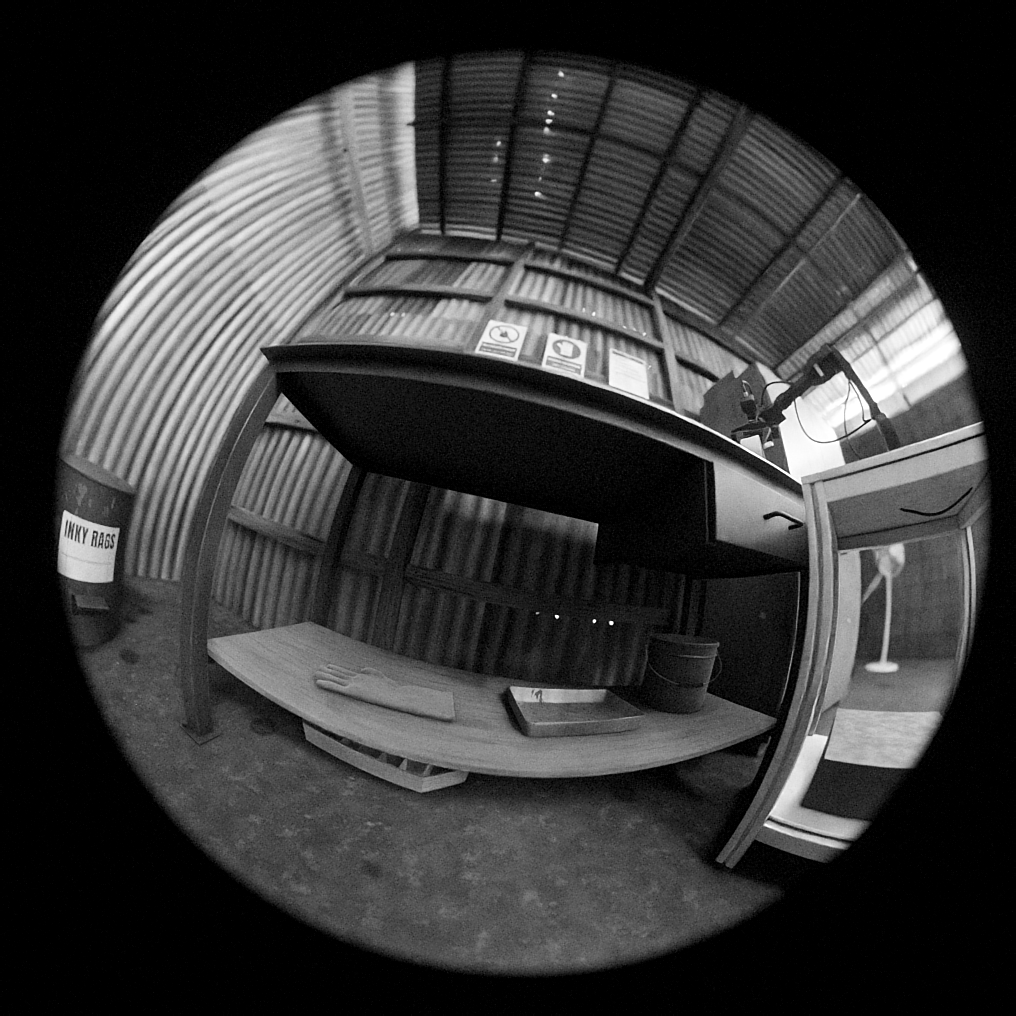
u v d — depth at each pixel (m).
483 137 0.631
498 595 0.873
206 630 0.232
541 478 0.740
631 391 1.162
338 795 0.230
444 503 0.980
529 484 0.800
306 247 0.717
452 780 0.370
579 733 0.404
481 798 0.349
